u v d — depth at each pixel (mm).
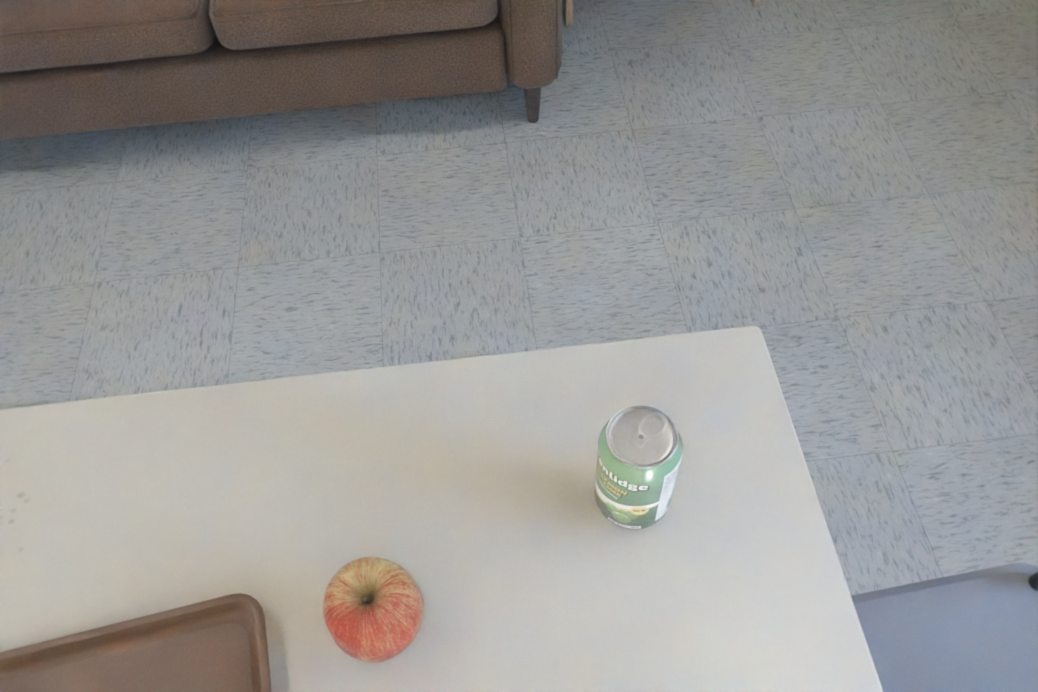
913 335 1761
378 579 674
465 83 1984
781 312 1804
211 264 1927
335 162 2101
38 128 1954
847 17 2361
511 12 1844
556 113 2177
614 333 1787
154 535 768
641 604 720
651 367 853
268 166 2100
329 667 699
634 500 700
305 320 1831
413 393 844
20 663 699
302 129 2172
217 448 816
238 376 1755
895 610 999
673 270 1877
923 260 1871
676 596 723
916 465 1596
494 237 1947
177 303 1867
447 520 768
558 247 1924
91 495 793
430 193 2031
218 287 1889
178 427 831
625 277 1870
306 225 1986
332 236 1964
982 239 1899
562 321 1808
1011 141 2069
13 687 694
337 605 662
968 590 1010
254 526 770
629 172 2050
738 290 1840
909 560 1494
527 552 749
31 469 810
